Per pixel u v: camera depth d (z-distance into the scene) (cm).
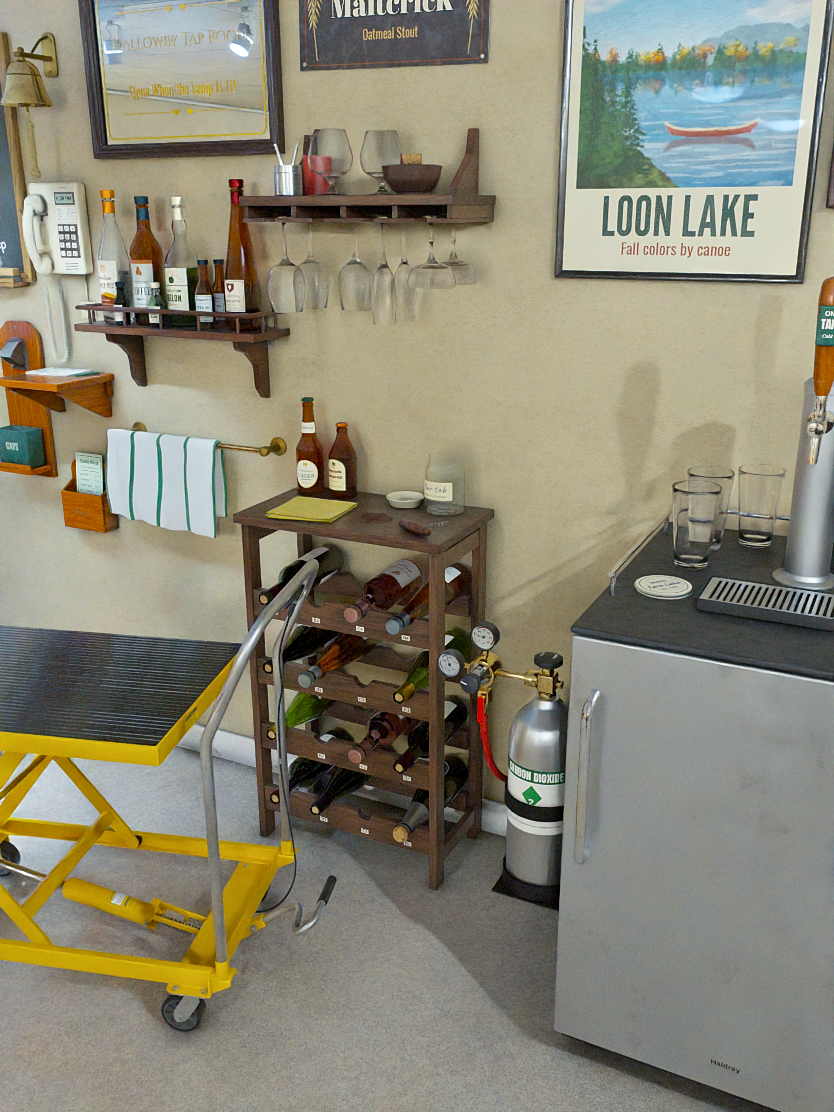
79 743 180.4
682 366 208.2
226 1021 202.4
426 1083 187.9
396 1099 184.6
